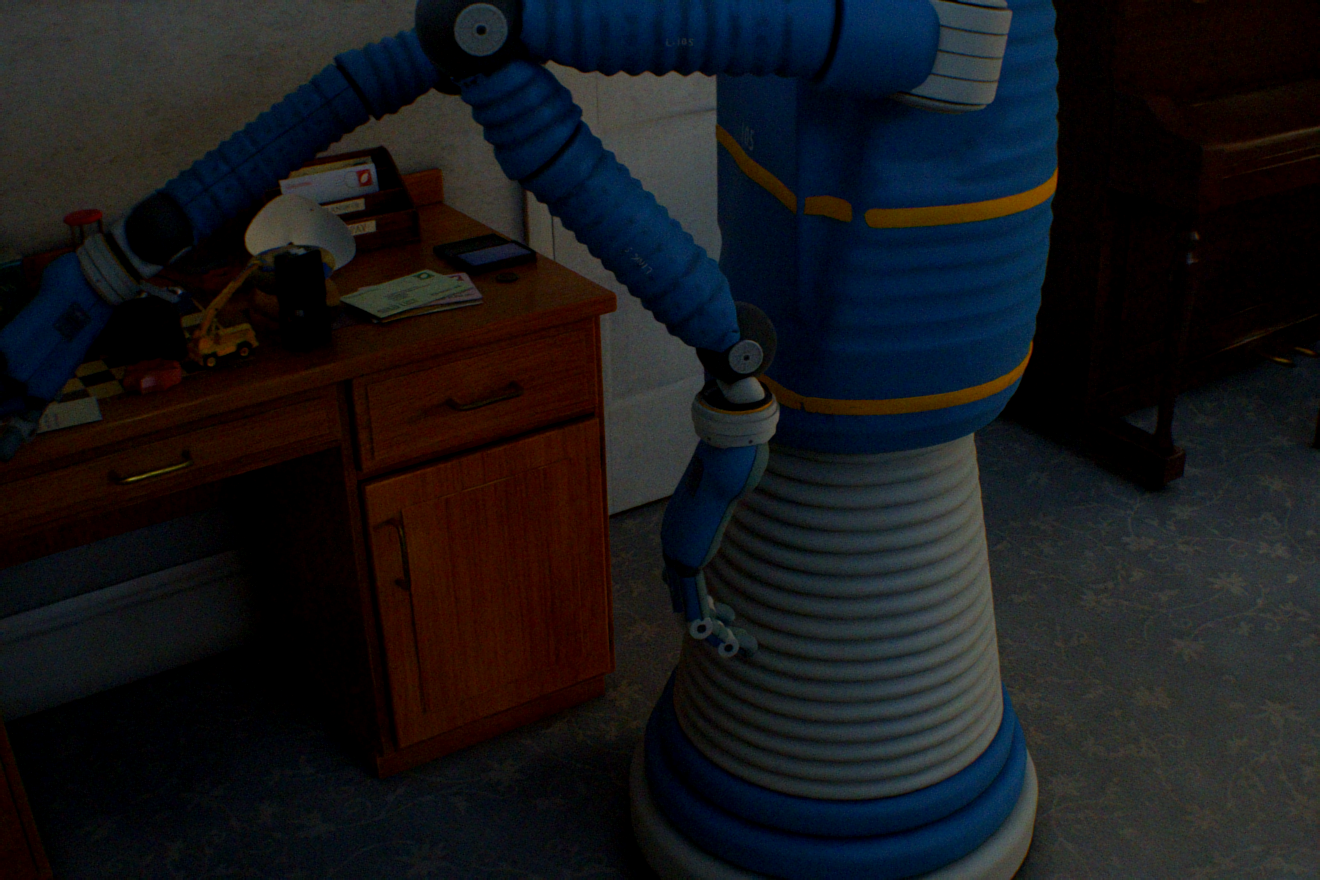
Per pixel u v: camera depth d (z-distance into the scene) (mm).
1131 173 2912
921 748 1866
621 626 2701
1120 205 3084
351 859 2134
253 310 2024
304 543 2306
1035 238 1620
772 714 1875
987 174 1536
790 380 1657
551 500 2222
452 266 2258
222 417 1877
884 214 1523
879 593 1791
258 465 1950
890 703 1843
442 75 1724
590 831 2191
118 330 1939
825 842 1881
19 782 1902
